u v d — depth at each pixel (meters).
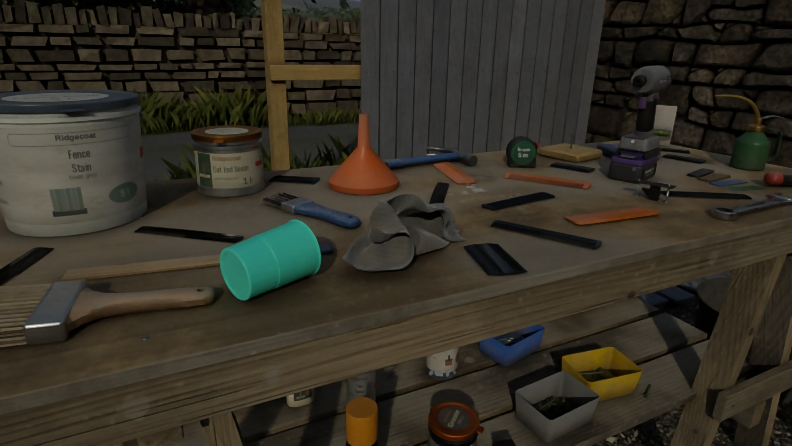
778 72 2.969
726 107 3.185
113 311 0.536
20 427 0.443
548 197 1.002
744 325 1.141
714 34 3.212
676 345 1.430
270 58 2.944
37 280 0.622
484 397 1.197
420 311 0.596
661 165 1.321
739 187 1.120
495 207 0.931
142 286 0.613
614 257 0.732
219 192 0.962
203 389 0.511
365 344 0.587
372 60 3.168
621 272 0.764
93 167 0.747
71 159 0.725
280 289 0.614
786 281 1.196
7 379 0.442
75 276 0.622
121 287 0.610
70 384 0.441
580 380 1.177
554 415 1.120
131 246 0.730
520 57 3.664
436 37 3.316
